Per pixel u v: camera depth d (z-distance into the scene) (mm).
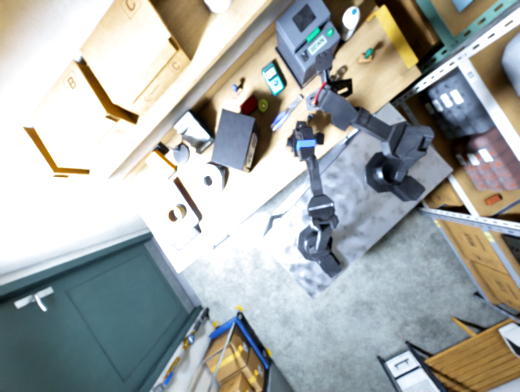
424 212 1560
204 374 1643
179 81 473
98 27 399
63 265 1213
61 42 419
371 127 485
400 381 1586
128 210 1352
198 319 1868
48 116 443
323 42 688
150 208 967
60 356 1037
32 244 934
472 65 727
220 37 446
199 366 1570
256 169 905
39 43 398
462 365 1484
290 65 803
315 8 661
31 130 472
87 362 1114
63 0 372
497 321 1605
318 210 603
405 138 504
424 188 803
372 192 887
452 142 1084
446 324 1674
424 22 826
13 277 1003
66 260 1245
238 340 1711
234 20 437
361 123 475
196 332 1817
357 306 1785
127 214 1396
